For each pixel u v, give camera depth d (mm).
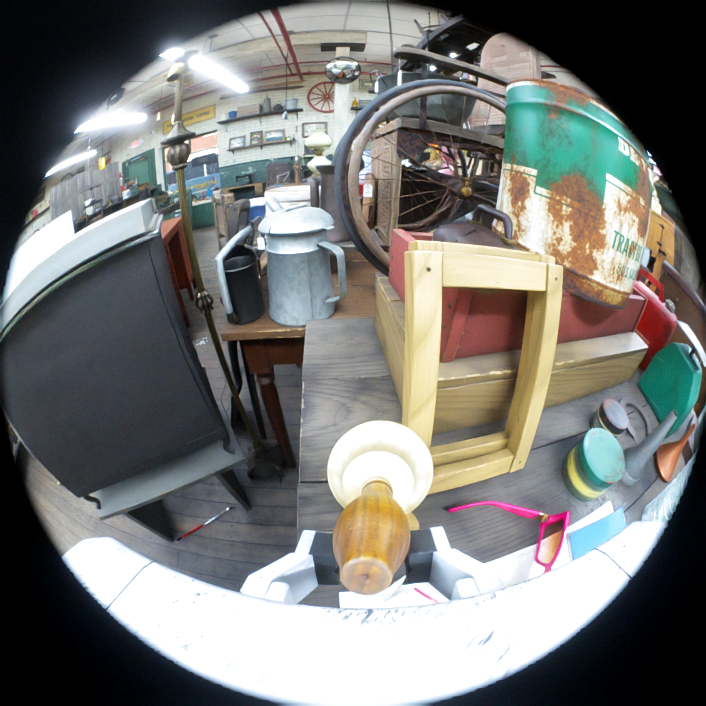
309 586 74
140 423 486
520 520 261
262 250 1050
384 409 409
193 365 513
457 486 300
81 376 344
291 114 3809
